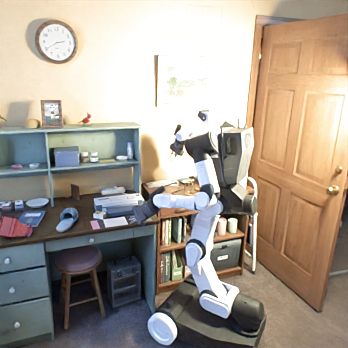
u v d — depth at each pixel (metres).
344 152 2.031
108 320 2.254
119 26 2.221
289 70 2.400
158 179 2.678
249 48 2.620
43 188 2.363
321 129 2.177
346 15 1.929
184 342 2.089
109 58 2.259
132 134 2.443
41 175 2.330
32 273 1.876
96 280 2.186
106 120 2.380
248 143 1.738
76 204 2.272
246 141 1.712
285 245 2.622
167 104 2.499
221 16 2.458
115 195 2.446
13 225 1.811
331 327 2.239
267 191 2.757
